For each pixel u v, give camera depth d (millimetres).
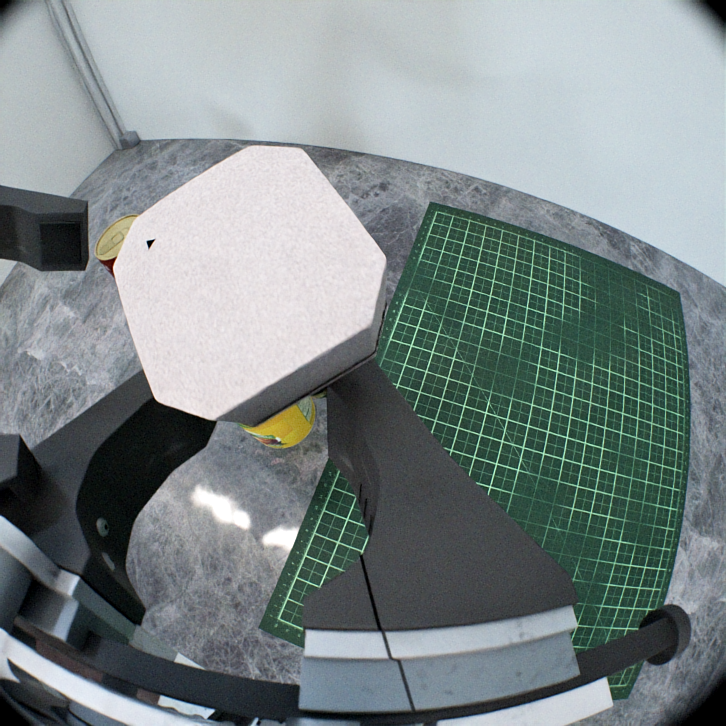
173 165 641
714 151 281
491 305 438
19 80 371
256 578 316
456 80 412
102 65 512
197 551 329
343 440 90
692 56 197
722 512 283
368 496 76
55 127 529
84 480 56
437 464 67
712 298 430
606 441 351
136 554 325
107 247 389
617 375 385
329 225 71
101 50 471
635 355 394
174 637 282
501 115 434
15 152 460
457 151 524
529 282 451
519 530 53
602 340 407
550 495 333
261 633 289
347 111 528
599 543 301
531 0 259
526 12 277
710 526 280
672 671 199
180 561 323
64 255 102
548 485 338
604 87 316
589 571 289
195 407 64
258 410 76
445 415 381
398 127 525
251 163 76
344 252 69
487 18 308
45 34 354
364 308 66
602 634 251
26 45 330
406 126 518
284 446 371
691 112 262
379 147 576
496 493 340
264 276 69
